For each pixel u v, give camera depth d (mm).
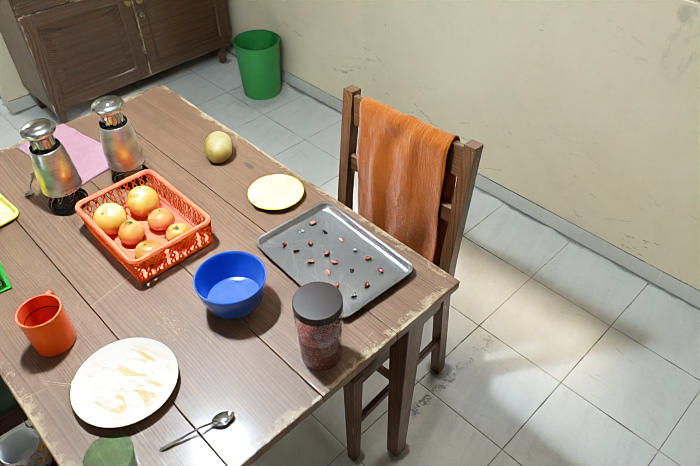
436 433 1829
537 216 2521
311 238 1371
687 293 2178
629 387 1938
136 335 1180
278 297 1248
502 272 2313
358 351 1147
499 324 2130
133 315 1217
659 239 2161
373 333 1178
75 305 1238
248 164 1586
